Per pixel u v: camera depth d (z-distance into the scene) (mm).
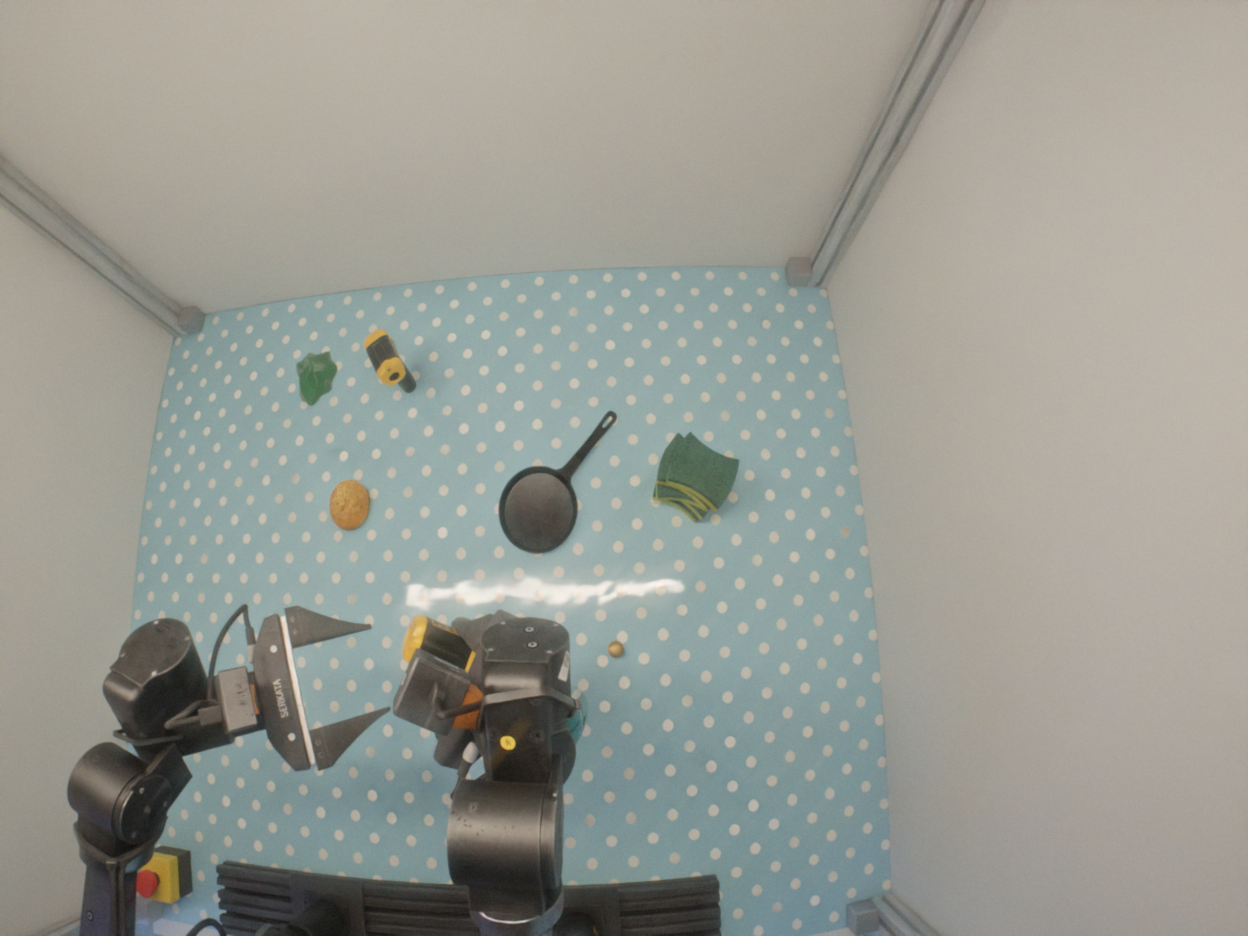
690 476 728
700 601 824
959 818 568
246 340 900
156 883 607
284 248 788
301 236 770
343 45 491
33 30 359
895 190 681
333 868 699
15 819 487
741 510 860
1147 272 314
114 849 266
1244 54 209
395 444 863
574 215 816
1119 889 324
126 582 762
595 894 683
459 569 820
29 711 540
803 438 893
